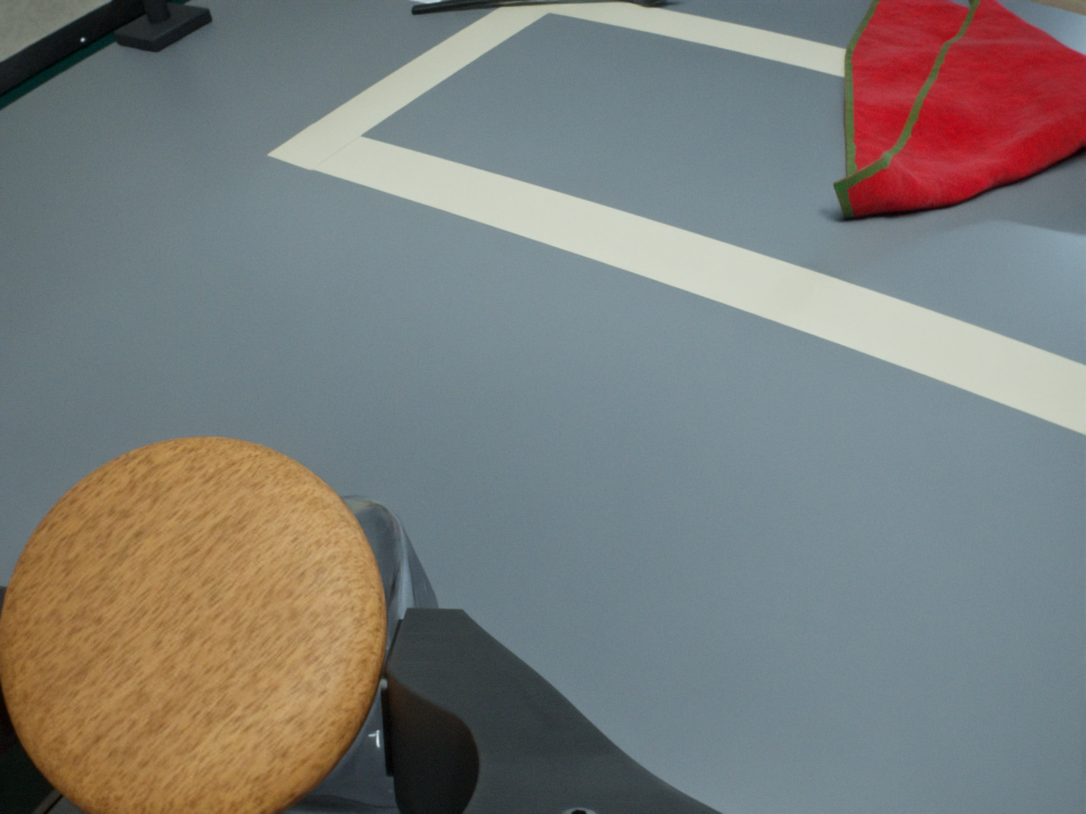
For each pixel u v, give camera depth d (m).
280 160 0.479
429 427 0.330
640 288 0.375
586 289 0.378
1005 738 0.227
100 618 0.106
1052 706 0.231
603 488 0.303
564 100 0.497
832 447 0.307
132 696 0.102
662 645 0.260
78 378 0.367
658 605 0.270
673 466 0.307
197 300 0.397
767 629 0.261
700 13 0.572
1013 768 0.221
